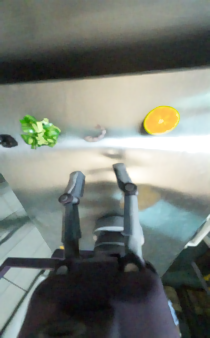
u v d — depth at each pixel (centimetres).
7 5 9.4
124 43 13.1
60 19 10.5
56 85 17.0
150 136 19.1
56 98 17.9
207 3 9.3
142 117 17.7
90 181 26.5
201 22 10.8
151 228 33.0
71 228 6.3
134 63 16.5
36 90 17.7
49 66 17.2
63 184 28.2
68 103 18.1
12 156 25.7
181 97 15.7
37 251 55.9
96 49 14.0
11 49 14.0
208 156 19.6
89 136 19.6
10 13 10.0
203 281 169.6
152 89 15.7
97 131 19.9
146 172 23.0
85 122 19.3
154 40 12.8
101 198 29.1
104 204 30.3
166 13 10.1
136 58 15.5
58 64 16.7
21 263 27.1
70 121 19.6
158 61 16.1
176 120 15.2
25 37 12.4
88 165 24.1
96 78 15.9
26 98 18.6
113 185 26.1
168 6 9.5
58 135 21.3
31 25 11.1
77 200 8.8
